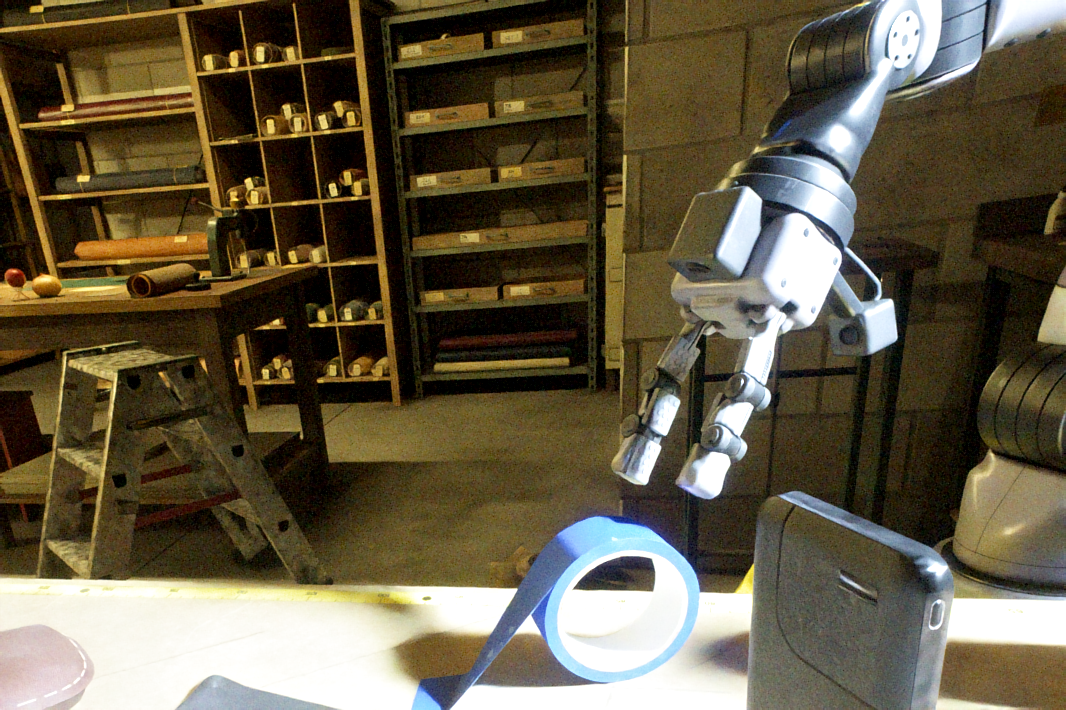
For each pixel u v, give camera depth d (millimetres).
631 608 520
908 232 2149
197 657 513
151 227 5414
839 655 254
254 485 2373
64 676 463
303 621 543
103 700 478
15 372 6904
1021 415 567
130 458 2155
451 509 3266
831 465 2400
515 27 4556
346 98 4860
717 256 408
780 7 2034
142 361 2272
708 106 2136
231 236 4758
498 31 4229
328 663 492
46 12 4603
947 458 2329
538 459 3738
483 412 4573
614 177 4718
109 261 4944
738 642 475
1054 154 2039
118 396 2100
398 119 4804
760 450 2426
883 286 2205
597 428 4091
